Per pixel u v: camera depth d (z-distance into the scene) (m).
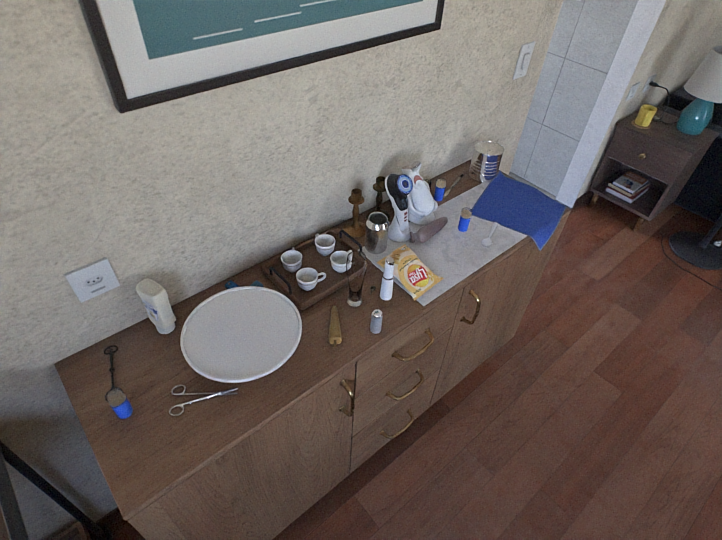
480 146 1.614
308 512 1.602
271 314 1.077
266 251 1.300
